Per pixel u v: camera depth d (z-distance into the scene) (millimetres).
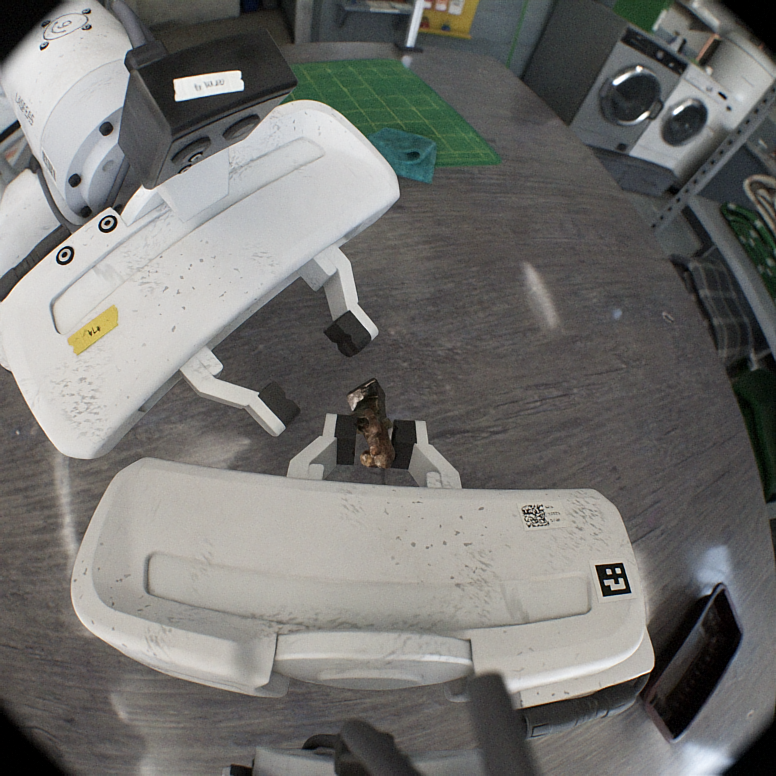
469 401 359
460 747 234
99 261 107
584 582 104
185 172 98
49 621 205
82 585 71
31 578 215
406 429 167
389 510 120
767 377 743
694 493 369
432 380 360
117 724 183
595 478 353
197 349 126
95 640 214
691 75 1127
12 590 202
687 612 310
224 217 131
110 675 204
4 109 200
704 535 350
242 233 134
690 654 288
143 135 65
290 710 231
